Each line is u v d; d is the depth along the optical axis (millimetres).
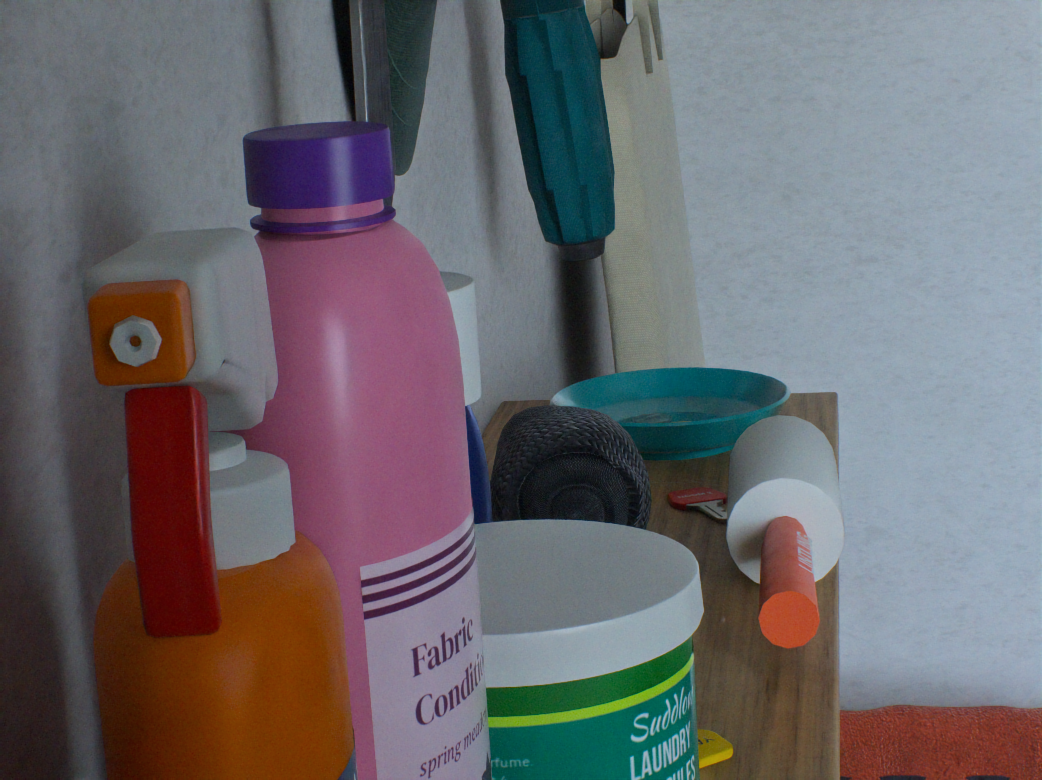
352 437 500
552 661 593
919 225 1877
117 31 613
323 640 434
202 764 414
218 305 394
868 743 1783
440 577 524
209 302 391
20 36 541
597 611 603
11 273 531
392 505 509
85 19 588
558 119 1135
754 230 1898
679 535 987
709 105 1878
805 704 783
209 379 396
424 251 532
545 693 597
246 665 414
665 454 1111
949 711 1787
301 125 534
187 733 413
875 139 1865
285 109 795
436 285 529
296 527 502
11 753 522
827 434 1141
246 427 451
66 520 563
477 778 548
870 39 1847
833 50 1853
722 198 1895
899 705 1799
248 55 748
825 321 1908
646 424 1085
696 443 1091
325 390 496
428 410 516
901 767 1791
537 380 1412
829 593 898
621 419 1170
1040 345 1887
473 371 710
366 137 511
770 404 1148
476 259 1194
